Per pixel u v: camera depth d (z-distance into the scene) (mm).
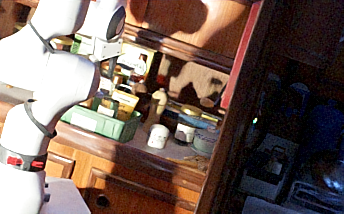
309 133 3043
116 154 2606
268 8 2089
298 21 2233
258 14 2095
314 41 2238
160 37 2998
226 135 2133
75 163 2644
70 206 2309
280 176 2553
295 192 2733
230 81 2292
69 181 2481
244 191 2539
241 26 3006
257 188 2566
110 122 2662
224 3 3004
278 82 2850
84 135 2611
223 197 2329
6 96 2840
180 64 3314
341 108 3140
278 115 3046
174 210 2614
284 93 3016
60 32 2130
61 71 2125
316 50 2239
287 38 2244
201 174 2587
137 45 3265
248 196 2485
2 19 3213
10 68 2101
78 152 2639
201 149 2864
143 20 3039
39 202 2125
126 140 2748
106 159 2611
